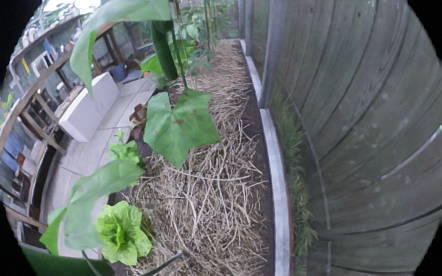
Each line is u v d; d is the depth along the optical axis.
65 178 0.518
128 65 1.450
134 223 0.277
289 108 0.596
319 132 0.392
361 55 0.142
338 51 0.216
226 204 0.356
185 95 0.290
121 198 0.364
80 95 0.646
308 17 0.276
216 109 0.560
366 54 0.126
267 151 0.438
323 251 0.233
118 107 0.913
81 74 0.091
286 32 0.491
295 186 0.449
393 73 0.072
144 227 0.301
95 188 0.091
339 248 0.189
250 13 0.606
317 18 0.234
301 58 0.427
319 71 0.335
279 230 0.288
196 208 0.335
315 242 0.290
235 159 0.441
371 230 0.118
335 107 0.291
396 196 0.076
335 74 0.260
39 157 0.320
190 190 0.382
